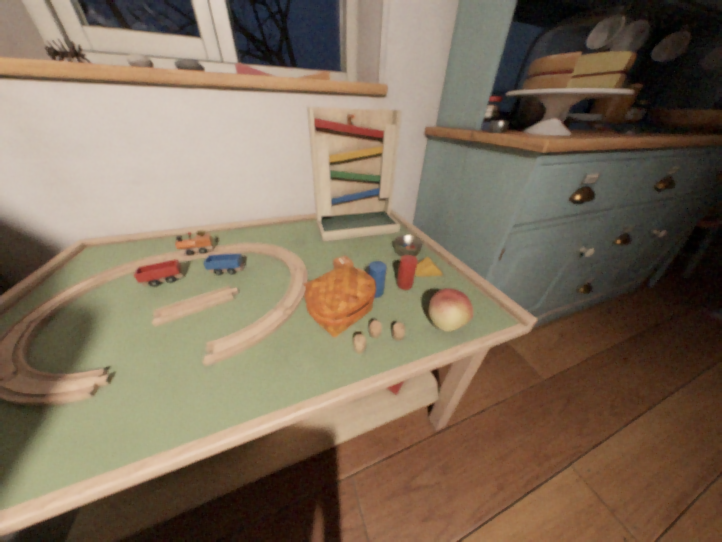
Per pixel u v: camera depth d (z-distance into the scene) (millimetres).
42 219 635
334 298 390
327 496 641
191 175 700
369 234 776
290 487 654
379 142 746
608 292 1289
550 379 941
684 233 1209
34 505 241
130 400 329
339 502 631
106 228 697
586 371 974
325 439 615
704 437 781
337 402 342
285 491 647
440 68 786
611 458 727
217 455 581
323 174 715
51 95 527
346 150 731
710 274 1612
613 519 617
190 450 283
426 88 804
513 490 660
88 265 601
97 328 433
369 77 791
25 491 250
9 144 543
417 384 745
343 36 832
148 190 683
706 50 1069
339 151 726
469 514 618
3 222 610
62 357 382
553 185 618
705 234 1431
